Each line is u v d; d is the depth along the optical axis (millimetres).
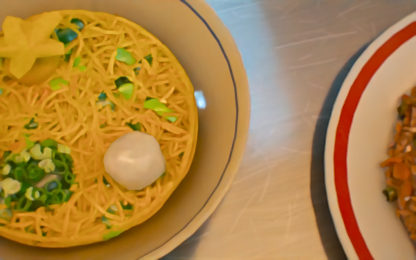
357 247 437
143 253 393
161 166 406
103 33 448
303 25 513
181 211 417
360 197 451
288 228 463
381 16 516
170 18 452
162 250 383
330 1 520
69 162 417
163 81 439
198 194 416
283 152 480
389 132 470
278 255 457
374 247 440
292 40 509
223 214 466
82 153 422
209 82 443
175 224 408
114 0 461
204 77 446
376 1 520
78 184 414
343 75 500
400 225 450
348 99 471
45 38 425
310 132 485
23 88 434
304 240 460
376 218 448
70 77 438
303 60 503
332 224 464
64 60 445
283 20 514
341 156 458
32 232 409
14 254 413
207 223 463
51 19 427
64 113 432
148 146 402
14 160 413
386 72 480
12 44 424
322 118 489
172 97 434
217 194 395
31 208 410
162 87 439
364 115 470
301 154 480
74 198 412
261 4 518
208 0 519
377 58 481
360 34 511
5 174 413
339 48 507
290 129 486
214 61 438
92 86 438
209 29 436
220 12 516
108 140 429
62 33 448
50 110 434
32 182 407
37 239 404
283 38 509
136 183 405
